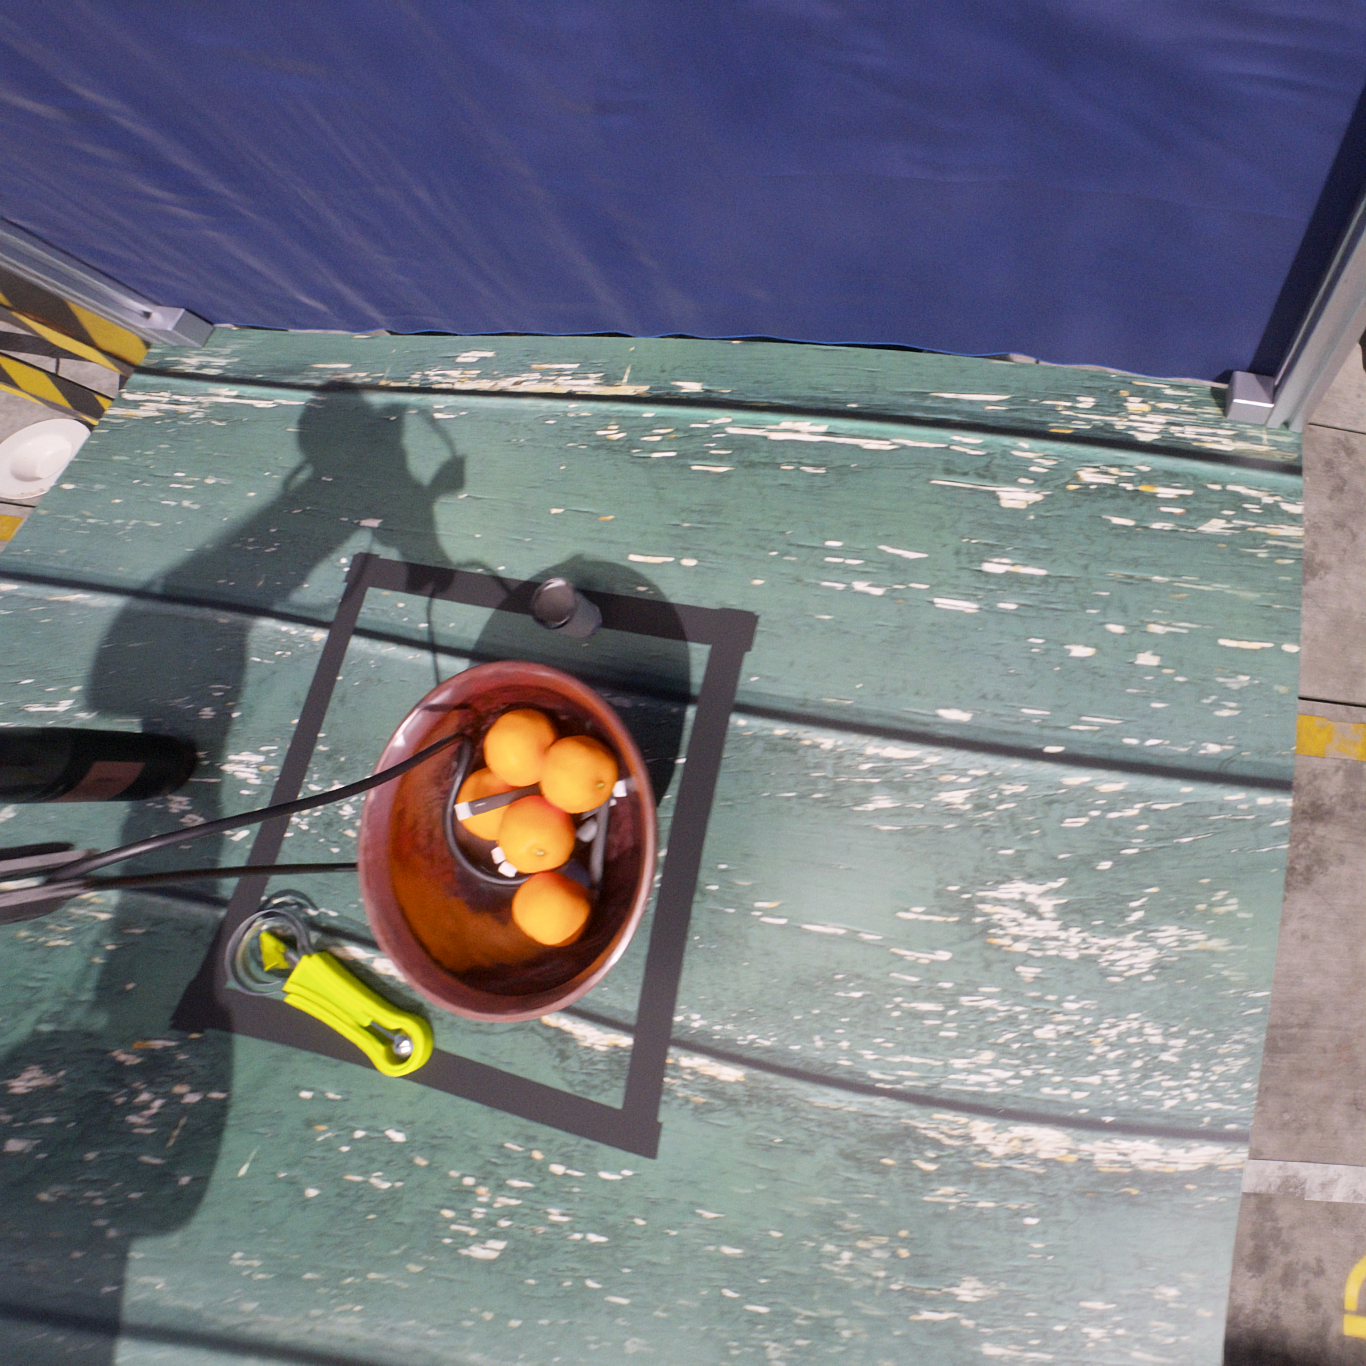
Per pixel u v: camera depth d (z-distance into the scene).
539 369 0.789
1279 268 0.577
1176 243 0.570
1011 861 0.616
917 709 0.658
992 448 0.731
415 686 0.679
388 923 0.460
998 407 0.744
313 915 0.611
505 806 0.520
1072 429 0.734
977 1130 0.549
